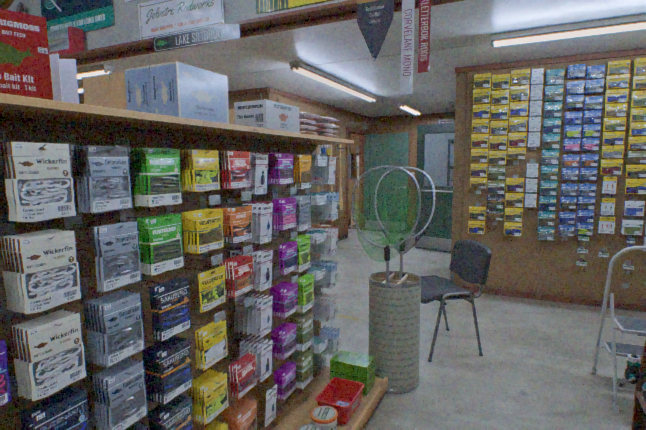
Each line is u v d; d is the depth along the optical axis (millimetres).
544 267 4341
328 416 1956
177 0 3446
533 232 4347
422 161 6911
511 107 4227
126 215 1337
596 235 4109
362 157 8971
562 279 4282
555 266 4296
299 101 6285
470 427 2275
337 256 6565
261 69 4488
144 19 3626
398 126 8803
